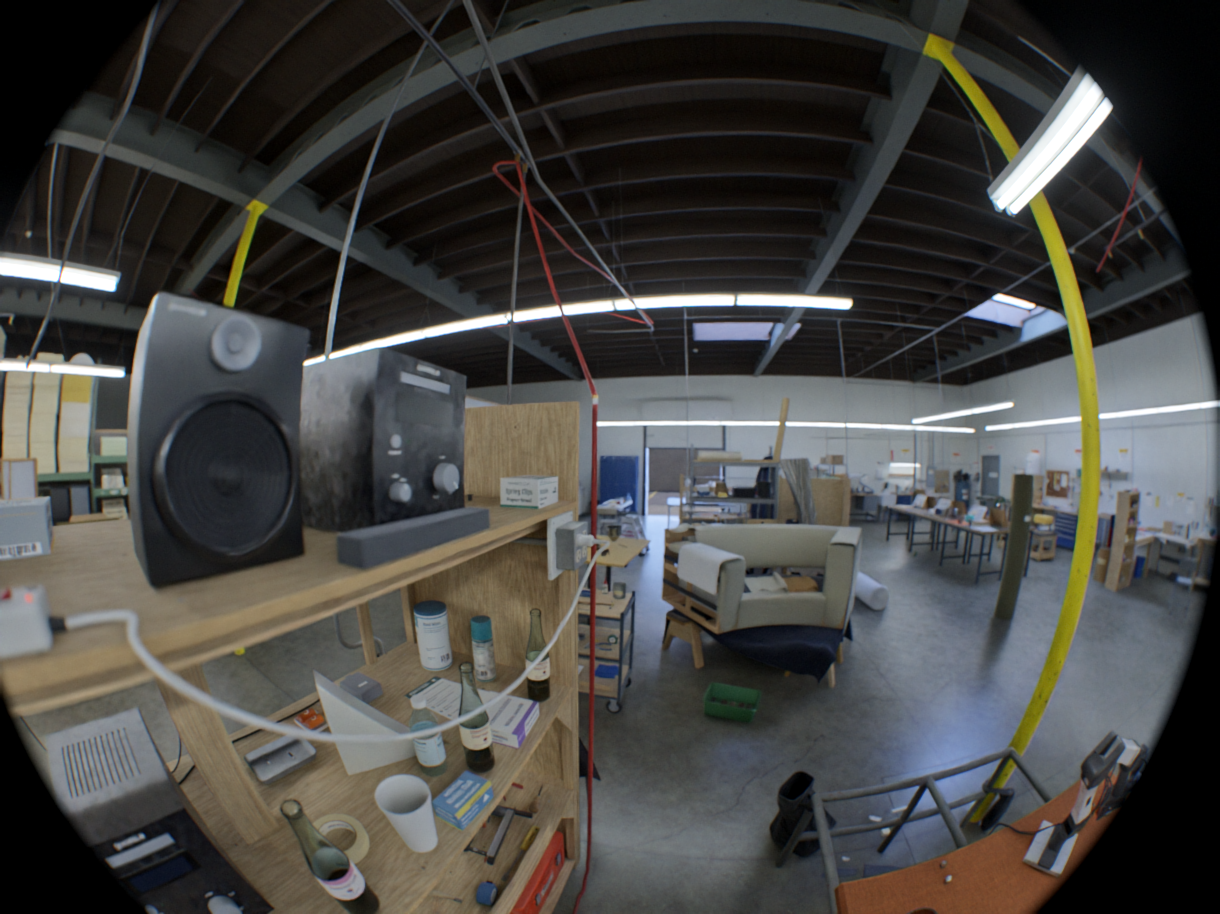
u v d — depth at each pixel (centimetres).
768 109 209.5
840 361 927.9
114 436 313.0
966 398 846.3
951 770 71.6
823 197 307.9
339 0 70.9
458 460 67.0
